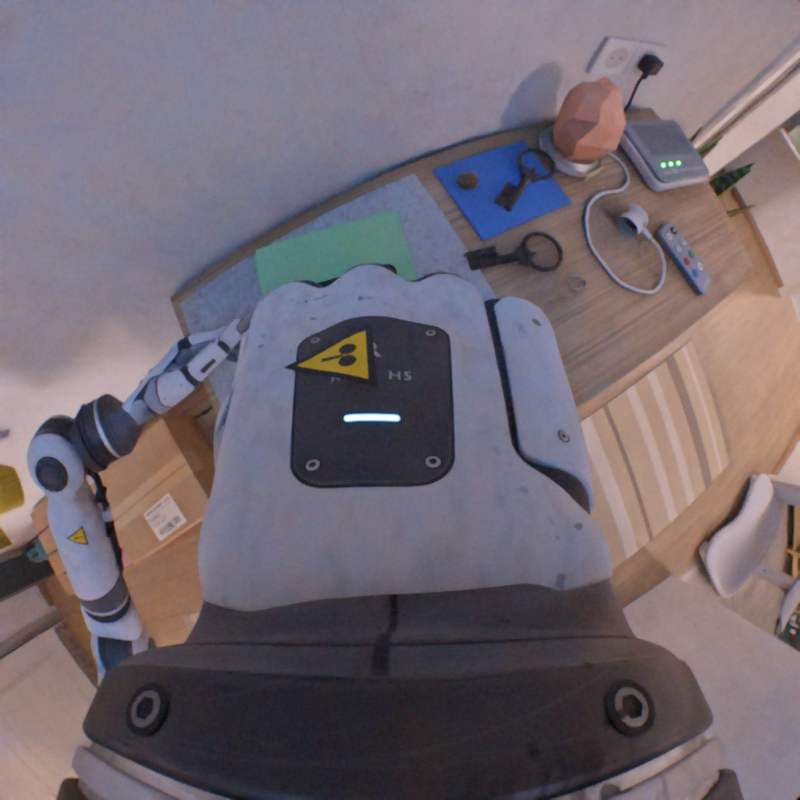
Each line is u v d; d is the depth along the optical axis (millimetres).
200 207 320
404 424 54
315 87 241
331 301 84
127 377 569
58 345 342
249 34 151
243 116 235
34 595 1102
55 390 418
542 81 328
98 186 201
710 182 578
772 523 1051
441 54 247
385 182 421
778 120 510
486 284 417
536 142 420
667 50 243
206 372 273
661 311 415
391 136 365
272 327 78
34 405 399
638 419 1203
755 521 1077
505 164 417
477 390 60
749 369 1203
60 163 148
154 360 585
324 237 382
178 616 1213
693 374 1202
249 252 421
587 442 1204
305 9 147
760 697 323
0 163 96
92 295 320
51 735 524
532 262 407
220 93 196
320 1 144
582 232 418
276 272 382
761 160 852
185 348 273
